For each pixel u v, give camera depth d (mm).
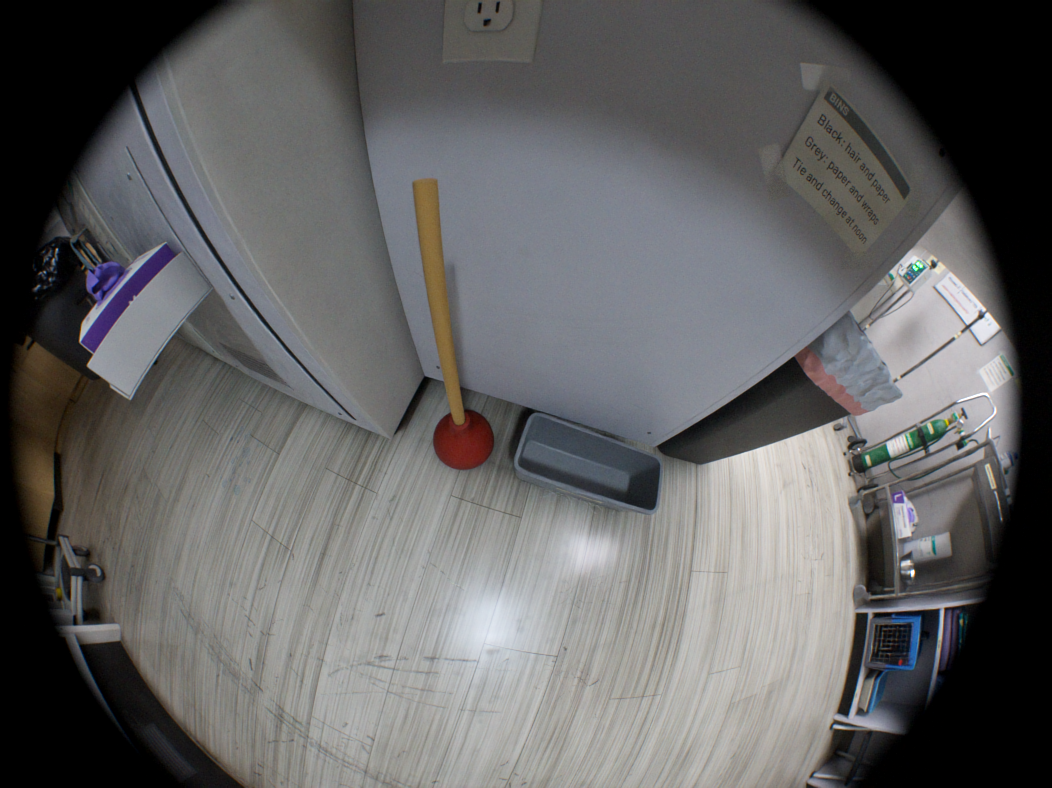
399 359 374
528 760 215
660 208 141
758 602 396
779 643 320
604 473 536
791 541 484
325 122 82
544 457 537
